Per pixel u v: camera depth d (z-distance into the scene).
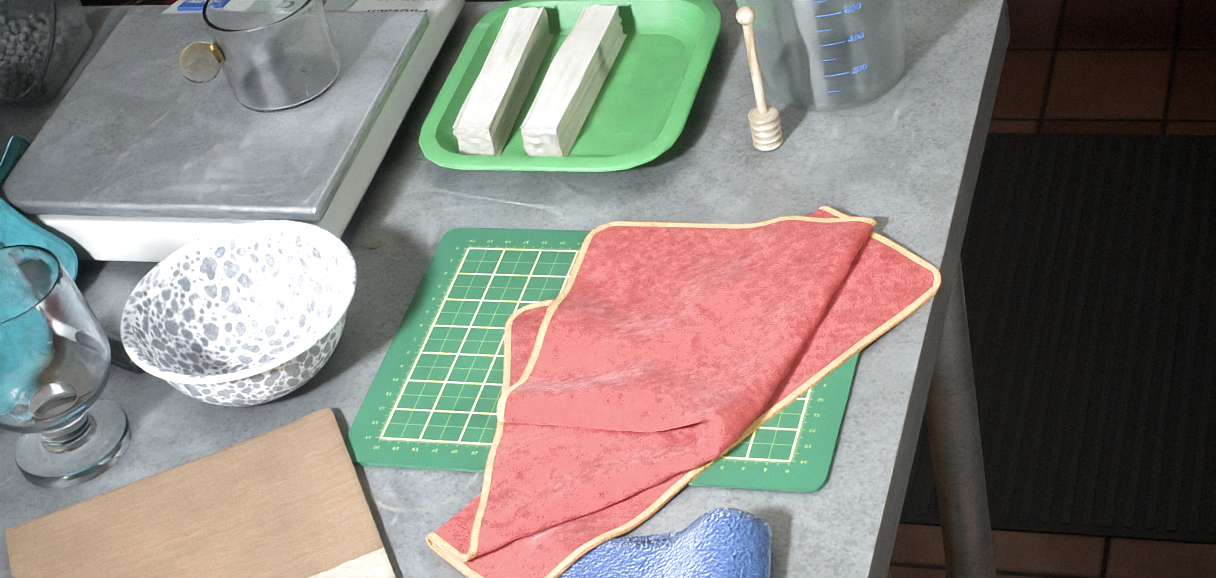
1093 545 2.362
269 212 1.454
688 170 1.496
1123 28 3.050
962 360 1.725
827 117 1.511
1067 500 2.410
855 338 1.329
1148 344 2.568
